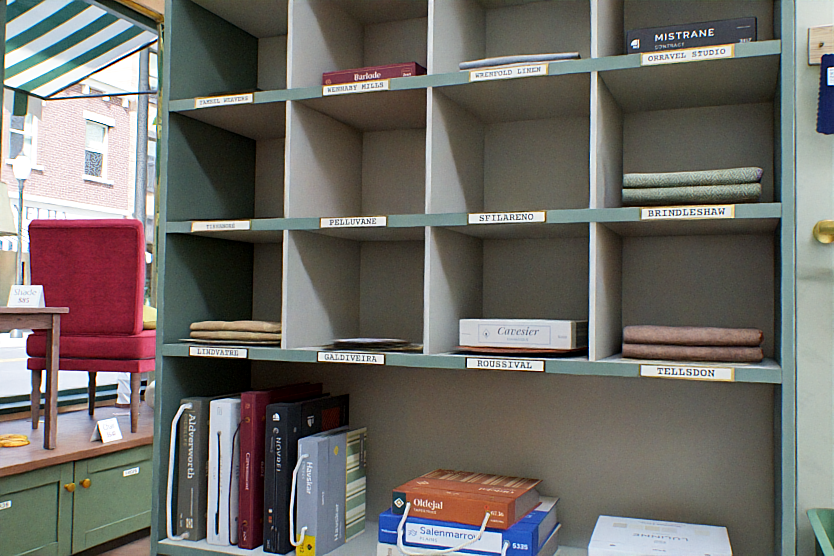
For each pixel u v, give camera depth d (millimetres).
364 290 1801
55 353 2860
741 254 1509
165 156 1628
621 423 1579
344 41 1733
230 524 1532
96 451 2904
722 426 1510
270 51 1919
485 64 1432
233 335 1607
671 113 1567
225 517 1576
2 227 2748
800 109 1496
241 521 1562
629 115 1597
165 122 1632
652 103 1523
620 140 1565
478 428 1689
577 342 1440
